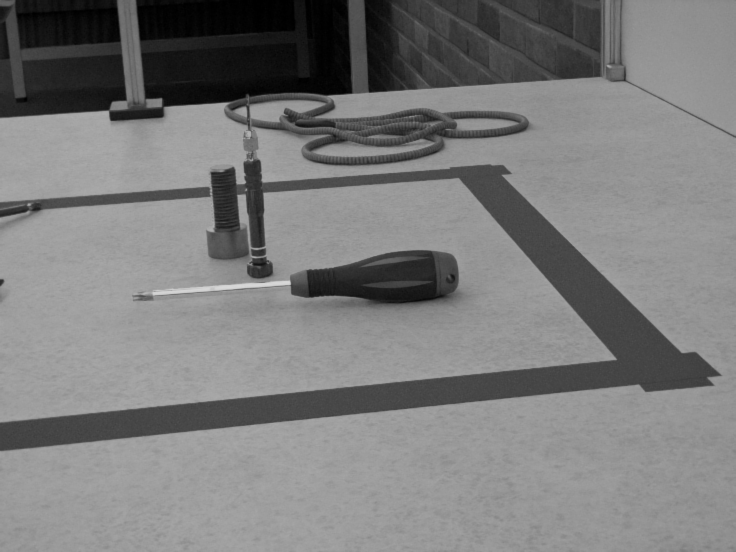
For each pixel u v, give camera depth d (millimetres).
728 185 1151
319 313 885
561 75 2352
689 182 1166
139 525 617
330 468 664
